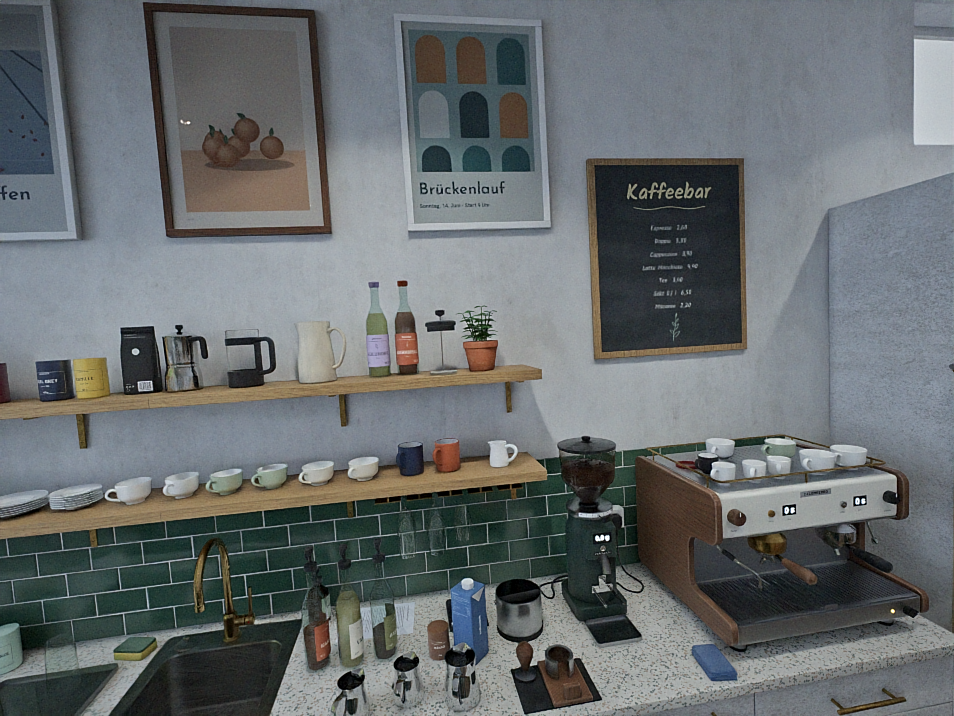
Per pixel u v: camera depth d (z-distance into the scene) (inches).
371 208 61.66
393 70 61.10
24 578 57.53
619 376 68.38
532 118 63.39
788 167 70.67
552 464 67.17
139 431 58.86
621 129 66.30
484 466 60.50
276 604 62.31
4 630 54.70
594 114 65.58
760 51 68.90
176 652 55.76
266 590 62.01
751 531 50.67
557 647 49.70
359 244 61.68
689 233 67.88
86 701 48.03
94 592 58.78
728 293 69.38
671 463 61.95
